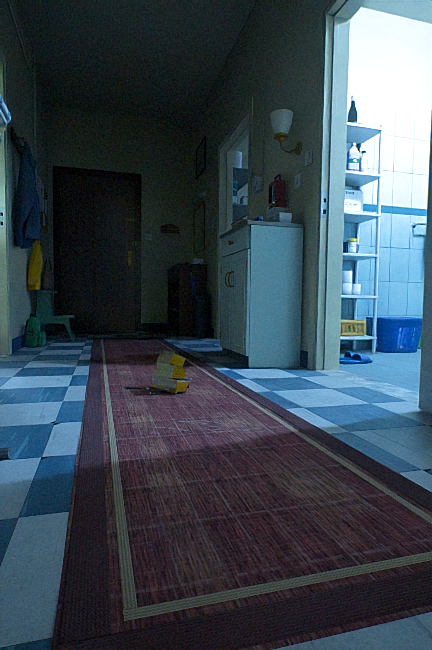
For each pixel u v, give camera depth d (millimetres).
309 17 2497
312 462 1013
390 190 3578
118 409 1488
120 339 4259
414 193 3646
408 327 3338
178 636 478
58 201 5265
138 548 650
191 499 814
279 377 2195
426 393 1492
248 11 3472
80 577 577
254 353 2508
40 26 3696
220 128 4355
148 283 5642
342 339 3198
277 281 2520
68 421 1341
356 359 2790
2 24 2815
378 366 2615
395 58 3519
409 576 589
